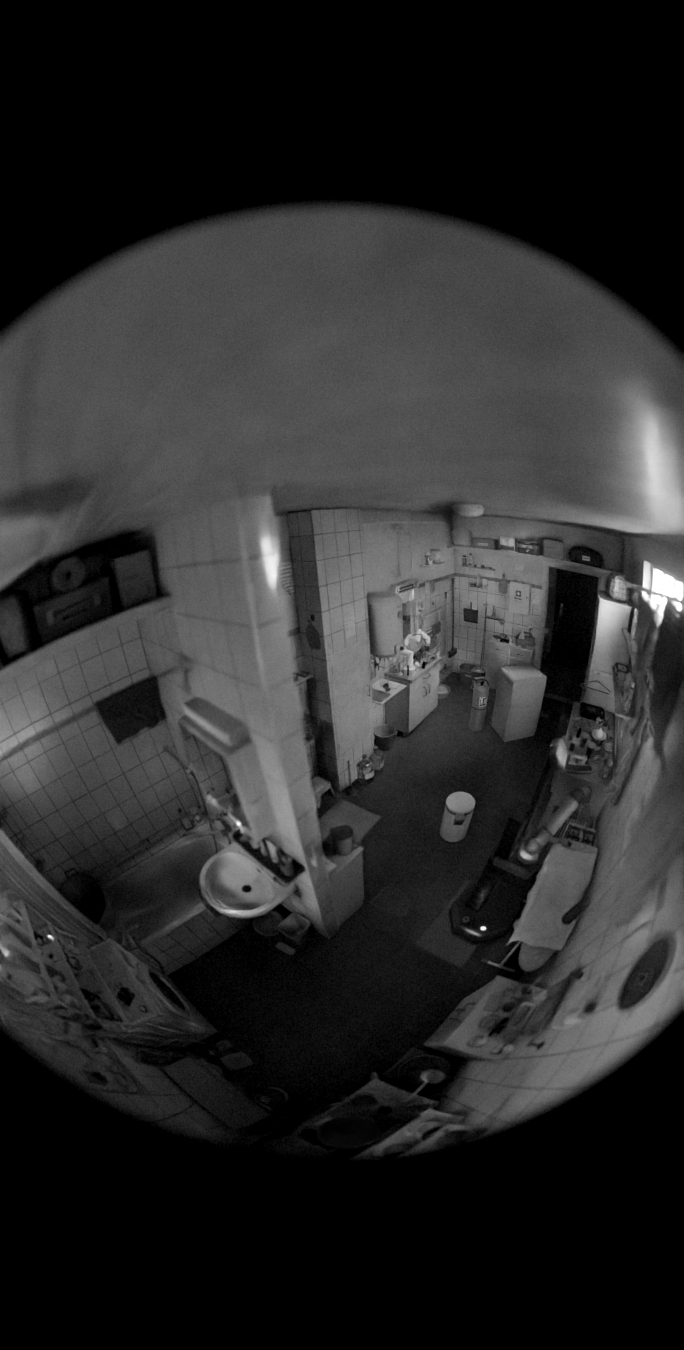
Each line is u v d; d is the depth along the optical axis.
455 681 5.524
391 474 0.871
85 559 1.497
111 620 1.142
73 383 0.089
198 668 1.408
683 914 0.239
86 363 0.075
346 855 1.905
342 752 3.360
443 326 0.104
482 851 2.562
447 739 4.154
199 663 1.378
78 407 0.125
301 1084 0.756
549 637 5.995
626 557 2.742
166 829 2.323
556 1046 0.269
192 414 0.240
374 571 3.543
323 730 3.282
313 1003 1.465
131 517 0.856
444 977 1.540
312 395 0.249
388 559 3.684
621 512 0.835
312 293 0.075
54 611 1.001
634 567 2.243
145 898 2.013
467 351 0.133
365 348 0.150
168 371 0.136
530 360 0.117
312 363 0.175
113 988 0.830
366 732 3.602
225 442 0.376
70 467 0.250
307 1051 1.057
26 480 0.198
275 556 0.983
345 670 3.091
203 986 1.525
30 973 0.372
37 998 0.282
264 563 0.964
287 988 1.588
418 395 0.247
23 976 0.326
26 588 1.236
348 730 3.346
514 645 4.559
